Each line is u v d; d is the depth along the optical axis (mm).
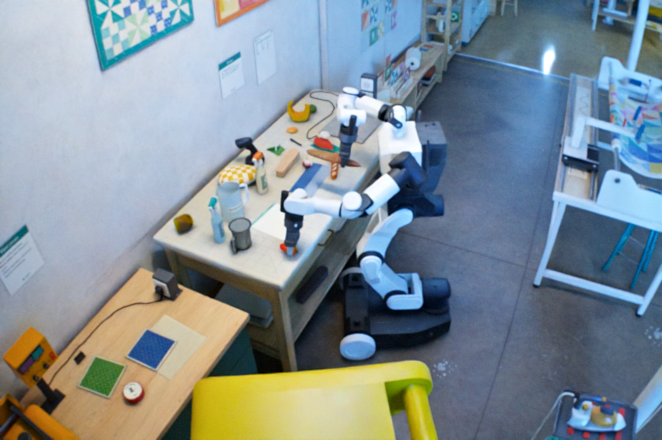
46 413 1578
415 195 2433
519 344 2988
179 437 1918
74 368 1944
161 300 2261
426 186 2379
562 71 6210
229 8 2519
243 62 2821
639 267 3168
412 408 1347
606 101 5575
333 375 1393
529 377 2797
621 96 3728
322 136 2969
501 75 6009
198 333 2119
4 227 1619
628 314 3107
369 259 2685
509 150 4669
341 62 3934
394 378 1385
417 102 5144
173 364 1990
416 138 2269
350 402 1326
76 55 1731
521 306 3223
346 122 2346
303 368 2908
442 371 2869
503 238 3734
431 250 3653
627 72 3972
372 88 3342
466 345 3005
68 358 1975
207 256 2342
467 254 3613
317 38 3561
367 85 3343
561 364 2849
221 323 2164
